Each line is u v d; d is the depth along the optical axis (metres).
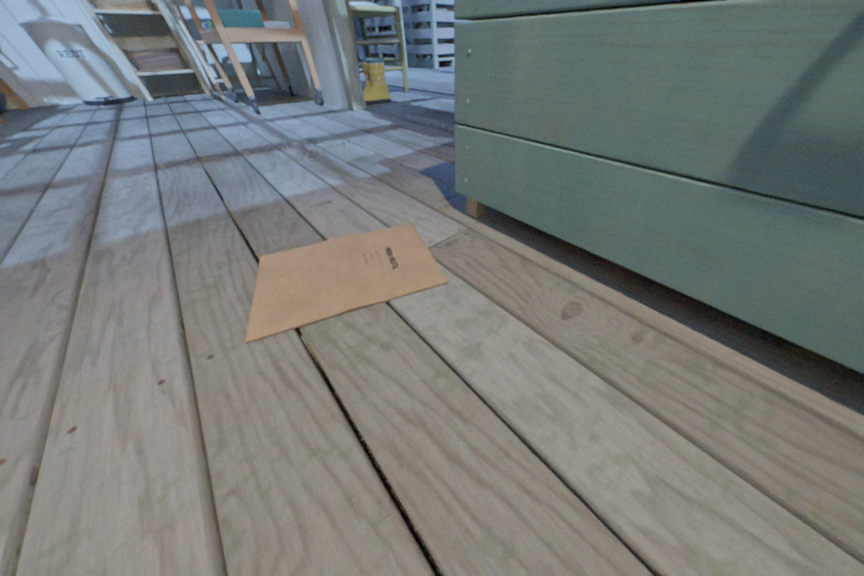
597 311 0.374
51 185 0.760
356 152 0.940
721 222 0.268
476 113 0.425
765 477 0.231
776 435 0.255
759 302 0.276
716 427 0.261
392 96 1.898
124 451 0.254
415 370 0.312
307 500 0.225
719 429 0.260
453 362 0.320
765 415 0.269
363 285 0.412
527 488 0.228
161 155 0.952
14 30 1.647
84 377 0.313
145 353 0.336
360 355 0.328
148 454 0.252
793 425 0.261
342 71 1.395
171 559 0.200
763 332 0.343
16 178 0.807
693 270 0.306
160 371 0.317
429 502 0.222
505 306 0.387
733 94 0.224
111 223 0.587
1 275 0.459
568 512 0.216
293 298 0.398
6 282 0.444
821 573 0.189
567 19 0.282
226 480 0.236
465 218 0.576
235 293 0.414
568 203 0.382
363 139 1.064
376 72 1.572
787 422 0.263
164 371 0.316
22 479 0.240
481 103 0.410
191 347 0.341
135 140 1.114
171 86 2.160
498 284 0.419
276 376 0.309
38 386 0.306
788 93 0.204
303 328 0.361
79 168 0.865
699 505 0.218
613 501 0.221
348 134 1.126
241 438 0.261
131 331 0.362
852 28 0.174
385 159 0.876
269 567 0.196
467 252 0.484
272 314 0.375
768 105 0.213
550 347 0.332
